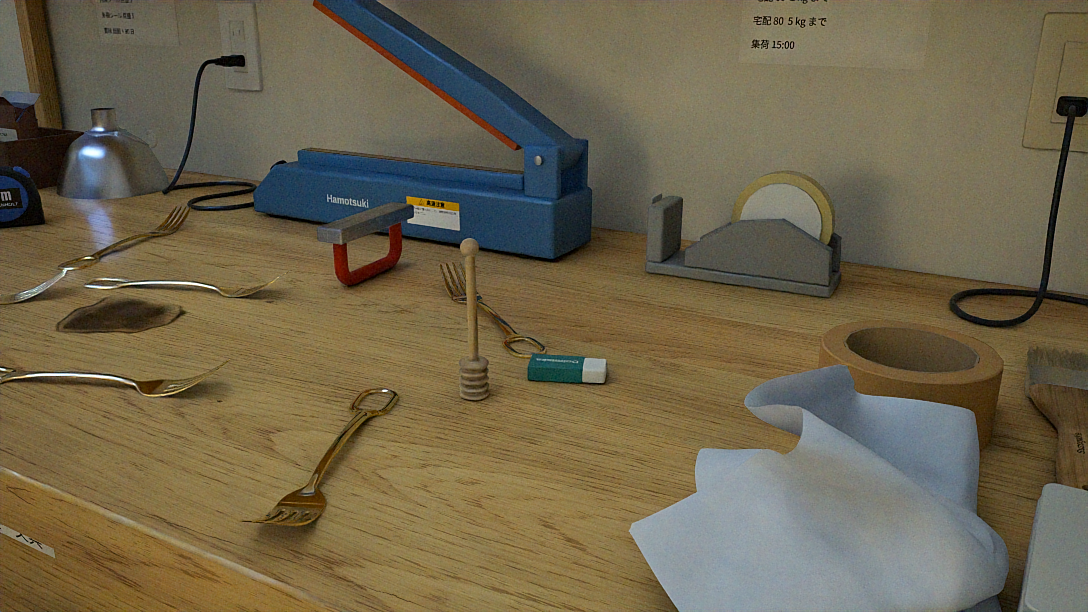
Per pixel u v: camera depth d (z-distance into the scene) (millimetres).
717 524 405
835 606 368
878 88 888
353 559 437
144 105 1422
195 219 1099
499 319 743
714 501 412
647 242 887
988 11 824
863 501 383
